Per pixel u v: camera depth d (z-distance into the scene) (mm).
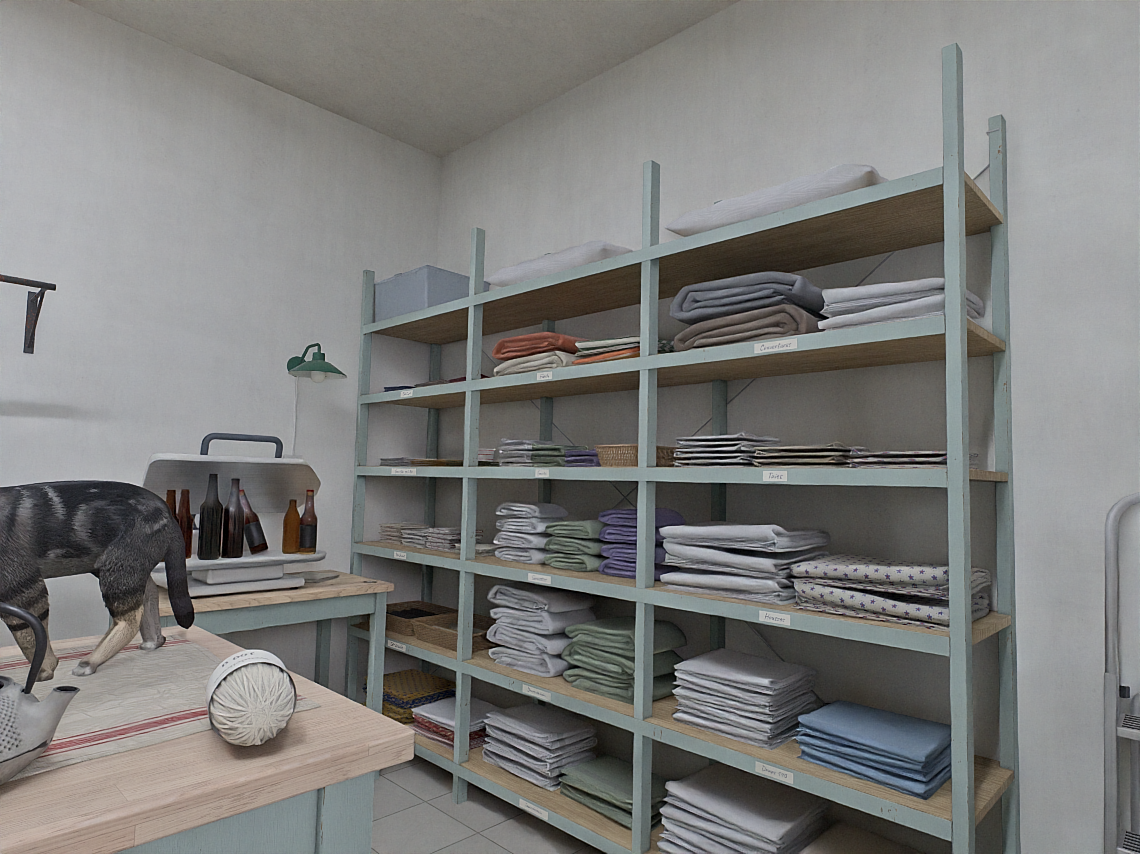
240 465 2452
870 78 2020
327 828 709
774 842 1675
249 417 2831
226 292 2781
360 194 3224
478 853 2135
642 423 1979
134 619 971
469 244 3338
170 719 764
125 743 692
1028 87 1737
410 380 3388
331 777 682
